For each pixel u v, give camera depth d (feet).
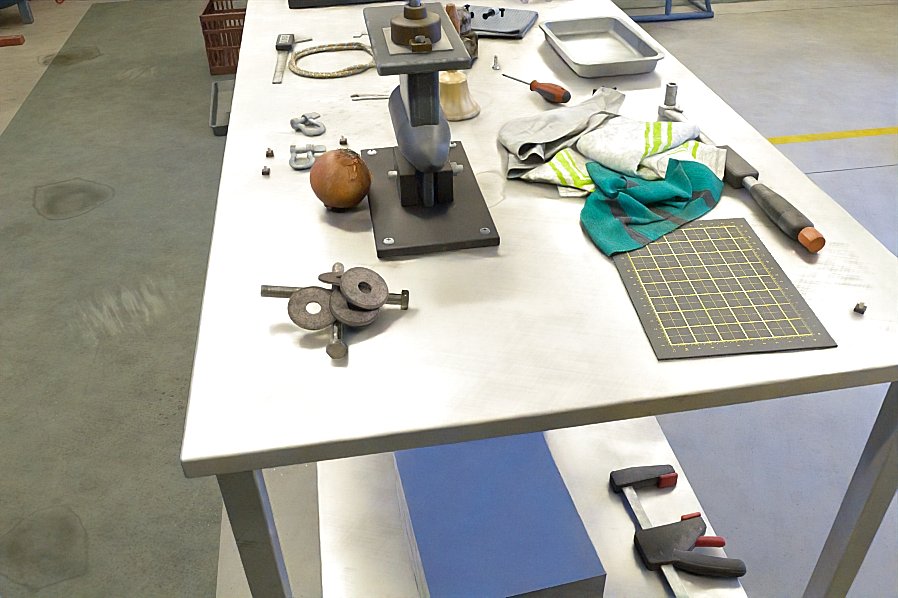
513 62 4.566
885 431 2.799
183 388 6.597
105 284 7.837
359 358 2.505
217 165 9.861
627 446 4.874
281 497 5.657
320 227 3.146
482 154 3.629
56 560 5.254
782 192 3.295
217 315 2.700
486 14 4.973
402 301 2.667
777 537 5.285
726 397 2.384
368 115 4.008
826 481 5.656
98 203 9.160
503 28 4.936
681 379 2.394
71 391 6.592
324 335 2.601
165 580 5.121
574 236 3.052
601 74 4.327
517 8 5.396
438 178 3.132
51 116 11.245
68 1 15.979
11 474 5.869
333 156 3.129
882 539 5.245
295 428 2.265
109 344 7.081
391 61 2.751
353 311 2.598
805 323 2.583
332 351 2.487
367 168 3.197
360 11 5.419
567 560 3.617
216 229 3.152
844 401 6.302
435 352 2.520
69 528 5.465
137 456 5.995
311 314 2.577
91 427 6.251
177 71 12.545
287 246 3.039
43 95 11.899
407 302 2.669
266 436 2.242
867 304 2.670
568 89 4.226
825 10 14.418
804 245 2.926
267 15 5.401
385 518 4.479
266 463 2.234
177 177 9.630
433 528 3.777
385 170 3.435
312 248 3.024
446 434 2.282
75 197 9.291
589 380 2.400
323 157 3.143
